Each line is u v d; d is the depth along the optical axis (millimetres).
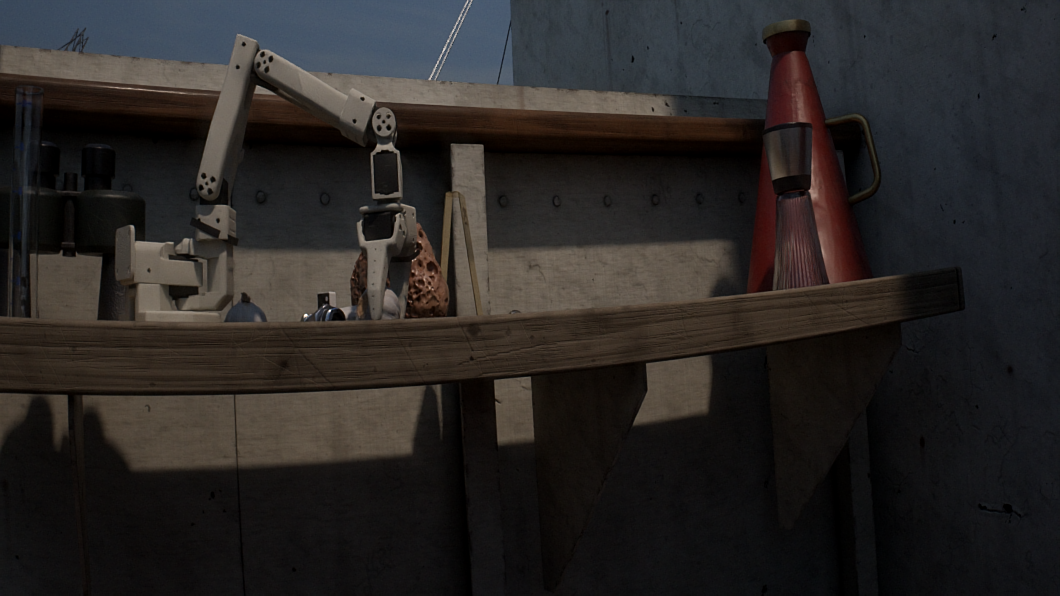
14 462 929
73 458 723
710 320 1051
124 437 1010
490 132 1303
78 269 1027
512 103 1580
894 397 1573
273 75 913
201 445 1059
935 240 1527
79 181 1051
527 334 931
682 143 1477
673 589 1358
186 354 751
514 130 1322
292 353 802
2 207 867
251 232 1159
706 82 2128
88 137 1069
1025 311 1356
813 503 1533
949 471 1450
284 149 1208
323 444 1143
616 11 2495
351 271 1220
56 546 931
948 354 1480
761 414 1519
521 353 922
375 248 898
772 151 1252
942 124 1535
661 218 1503
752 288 1350
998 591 1333
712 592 1391
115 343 719
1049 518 1272
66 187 921
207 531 1036
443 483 1216
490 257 1333
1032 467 1311
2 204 867
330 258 1208
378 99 1454
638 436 1390
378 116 941
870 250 1656
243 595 1039
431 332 878
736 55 2039
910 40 1611
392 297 898
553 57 2798
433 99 1505
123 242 833
